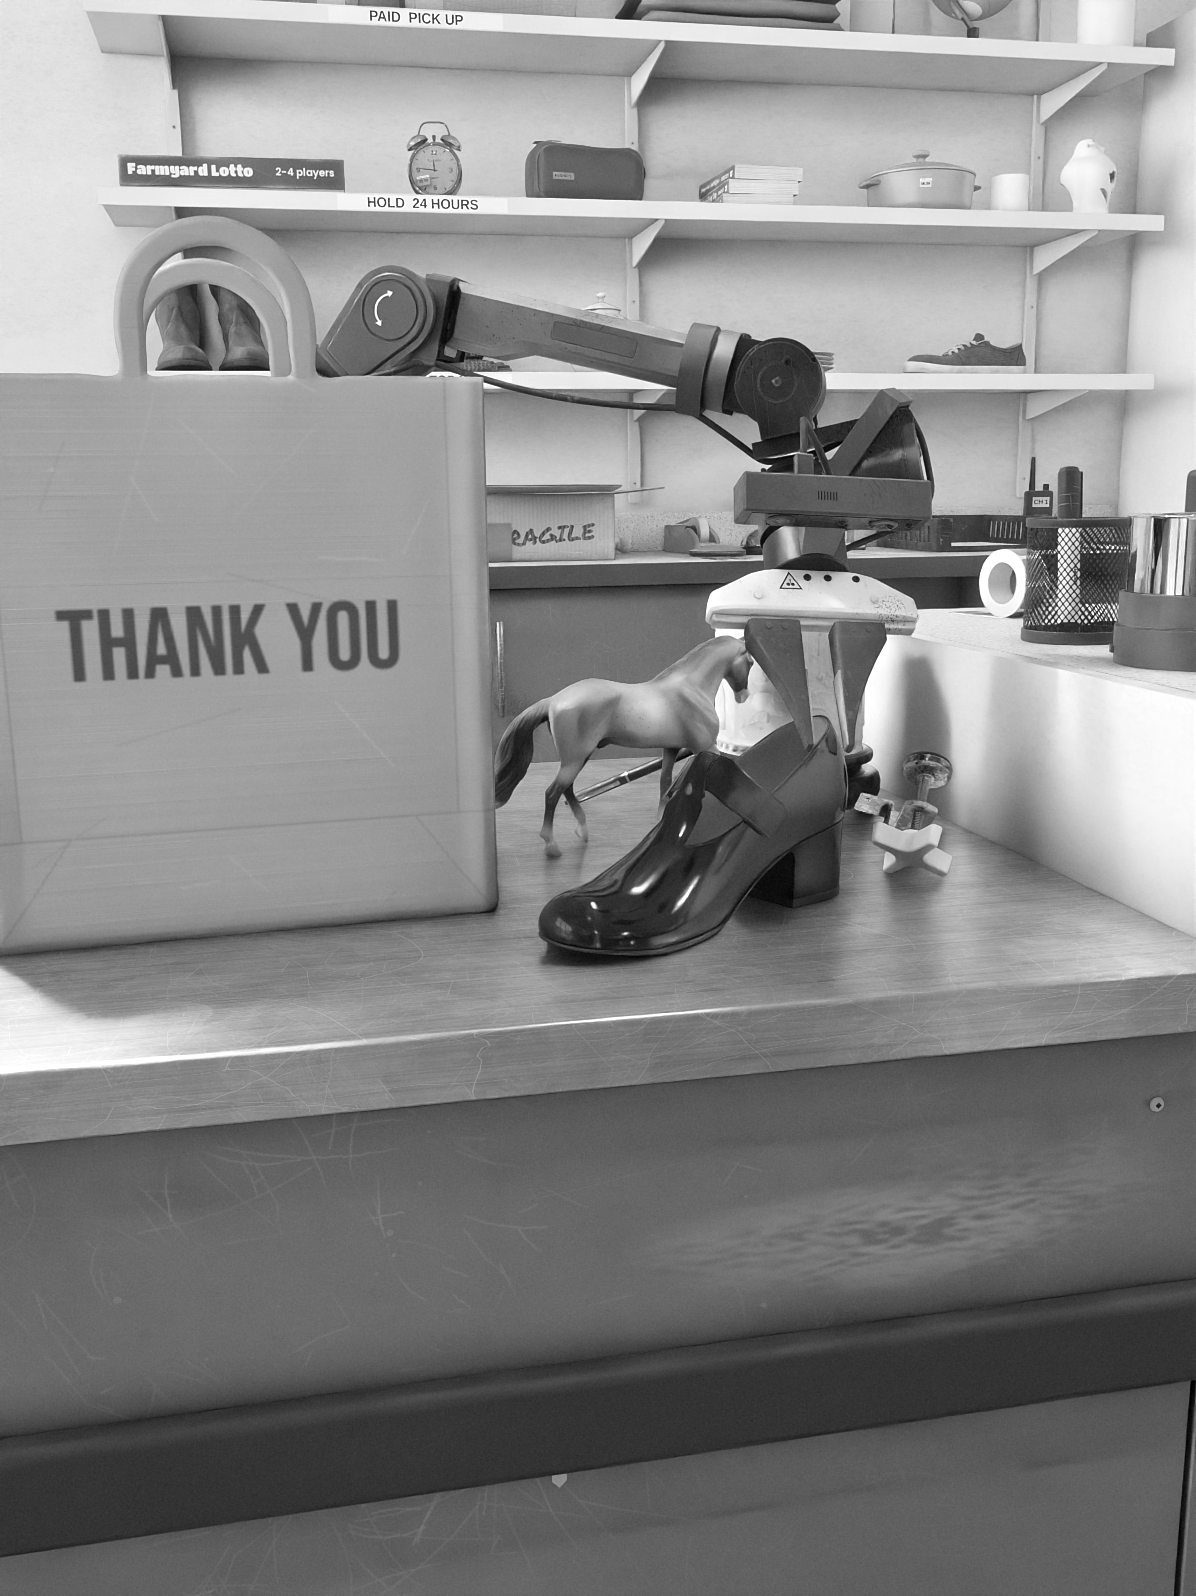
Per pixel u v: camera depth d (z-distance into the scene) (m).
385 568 0.892
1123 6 2.872
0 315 2.788
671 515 3.114
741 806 0.901
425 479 0.888
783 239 3.025
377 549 0.888
